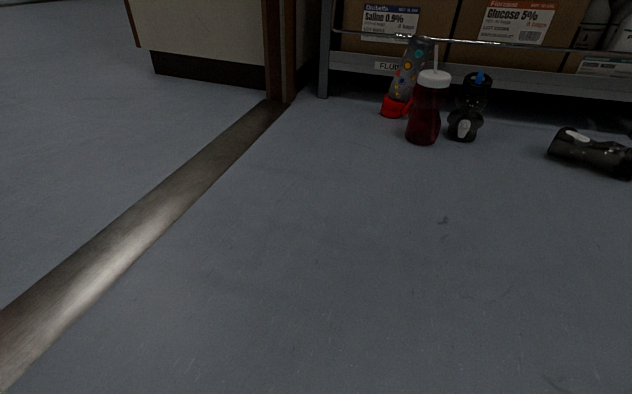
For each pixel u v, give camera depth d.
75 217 0.602
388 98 0.968
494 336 0.446
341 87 1.200
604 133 0.954
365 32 0.940
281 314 0.459
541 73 0.898
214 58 1.135
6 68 1.206
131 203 0.638
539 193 0.711
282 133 0.895
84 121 0.905
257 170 0.745
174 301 0.470
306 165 0.769
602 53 0.822
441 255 0.558
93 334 0.430
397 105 0.963
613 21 0.919
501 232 0.609
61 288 0.480
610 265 0.556
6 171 0.708
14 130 0.849
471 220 0.633
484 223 0.627
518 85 0.928
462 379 0.401
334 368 0.404
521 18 0.873
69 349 0.415
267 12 0.933
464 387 0.394
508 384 0.399
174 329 0.437
